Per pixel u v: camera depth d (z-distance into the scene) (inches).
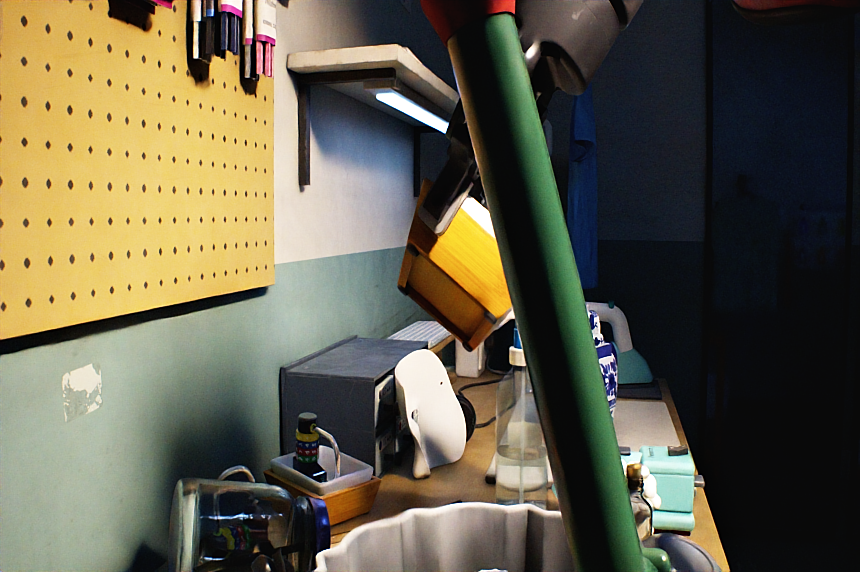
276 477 32.92
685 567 21.46
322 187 43.53
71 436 22.55
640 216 81.66
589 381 8.14
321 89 42.99
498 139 8.12
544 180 8.17
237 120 31.90
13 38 18.93
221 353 32.22
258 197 34.10
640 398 54.22
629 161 81.59
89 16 22.02
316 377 37.26
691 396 81.33
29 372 20.70
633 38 80.52
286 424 37.92
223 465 32.42
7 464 19.80
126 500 25.41
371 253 52.80
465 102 8.37
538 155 8.17
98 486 23.87
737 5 20.90
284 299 38.65
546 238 8.09
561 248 8.17
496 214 8.32
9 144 18.96
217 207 30.42
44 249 20.45
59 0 20.64
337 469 31.59
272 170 35.48
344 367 38.83
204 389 30.81
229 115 31.19
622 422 45.96
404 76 40.71
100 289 23.04
